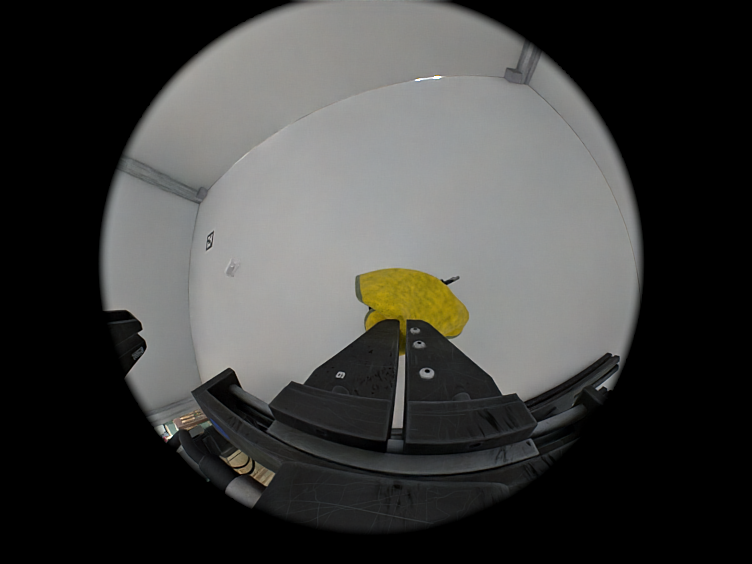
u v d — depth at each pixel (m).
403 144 0.242
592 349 0.104
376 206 0.235
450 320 0.129
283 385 0.231
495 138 0.201
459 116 0.224
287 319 0.246
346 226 0.242
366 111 0.281
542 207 0.168
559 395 0.094
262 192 0.317
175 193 0.340
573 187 0.148
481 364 0.165
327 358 0.219
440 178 0.217
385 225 0.227
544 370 0.133
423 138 0.235
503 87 0.206
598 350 0.097
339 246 0.240
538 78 0.141
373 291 0.121
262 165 0.342
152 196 0.249
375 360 0.063
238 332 0.277
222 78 0.144
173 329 0.293
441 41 0.155
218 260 0.333
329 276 0.237
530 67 0.133
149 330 0.209
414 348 0.070
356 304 0.221
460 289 0.190
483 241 0.190
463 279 0.190
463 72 0.229
